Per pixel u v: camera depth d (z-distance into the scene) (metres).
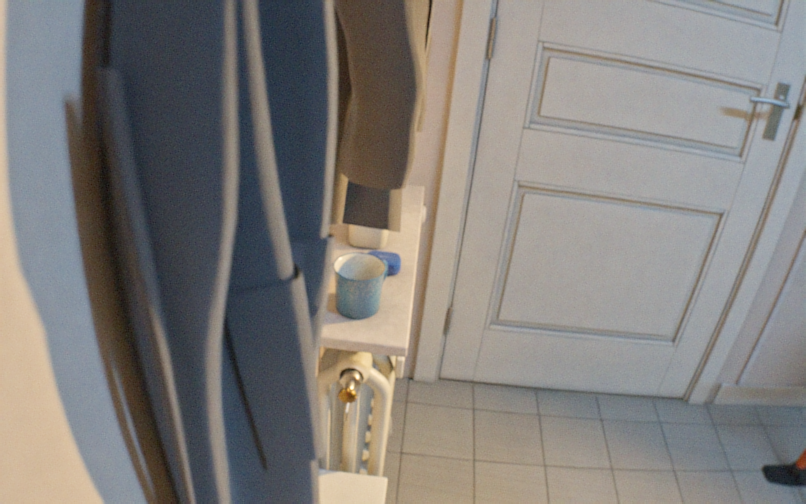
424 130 1.514
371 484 1.035
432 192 1.596
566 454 1.678
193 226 0.313
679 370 1.831
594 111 1.459
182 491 0.427
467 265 1.700
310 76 0.388
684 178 1.513
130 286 0.324
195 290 0.334
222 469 0.430
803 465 1.549
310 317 0.492
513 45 1.392
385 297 0.999
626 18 1.330
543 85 1.447
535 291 1.732
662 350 1.796
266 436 0.473
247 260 0.396
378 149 0.736
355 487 1.027
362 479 1.043
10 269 0.243
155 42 0.277
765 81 1.358
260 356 0.434
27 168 0.249
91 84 0.295
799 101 1.366
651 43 1.352
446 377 1.911
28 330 0.261
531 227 1.633
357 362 0.946
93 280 0.325
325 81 0.393
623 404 1.869
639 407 1.859
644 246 1.630
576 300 1.736
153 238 0.311
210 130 0.297
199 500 0.437
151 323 0.317
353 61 0.686
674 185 1.526
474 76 1.419
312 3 0.363
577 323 1.776
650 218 1.587
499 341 1.823
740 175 1.490
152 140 0.292
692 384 1.852
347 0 0.649
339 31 0.701
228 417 0.452
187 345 0.353
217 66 0.288
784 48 1.309
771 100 1.319
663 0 1.299
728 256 1.613
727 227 1.569
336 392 1.157
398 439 1.693
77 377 0.313
